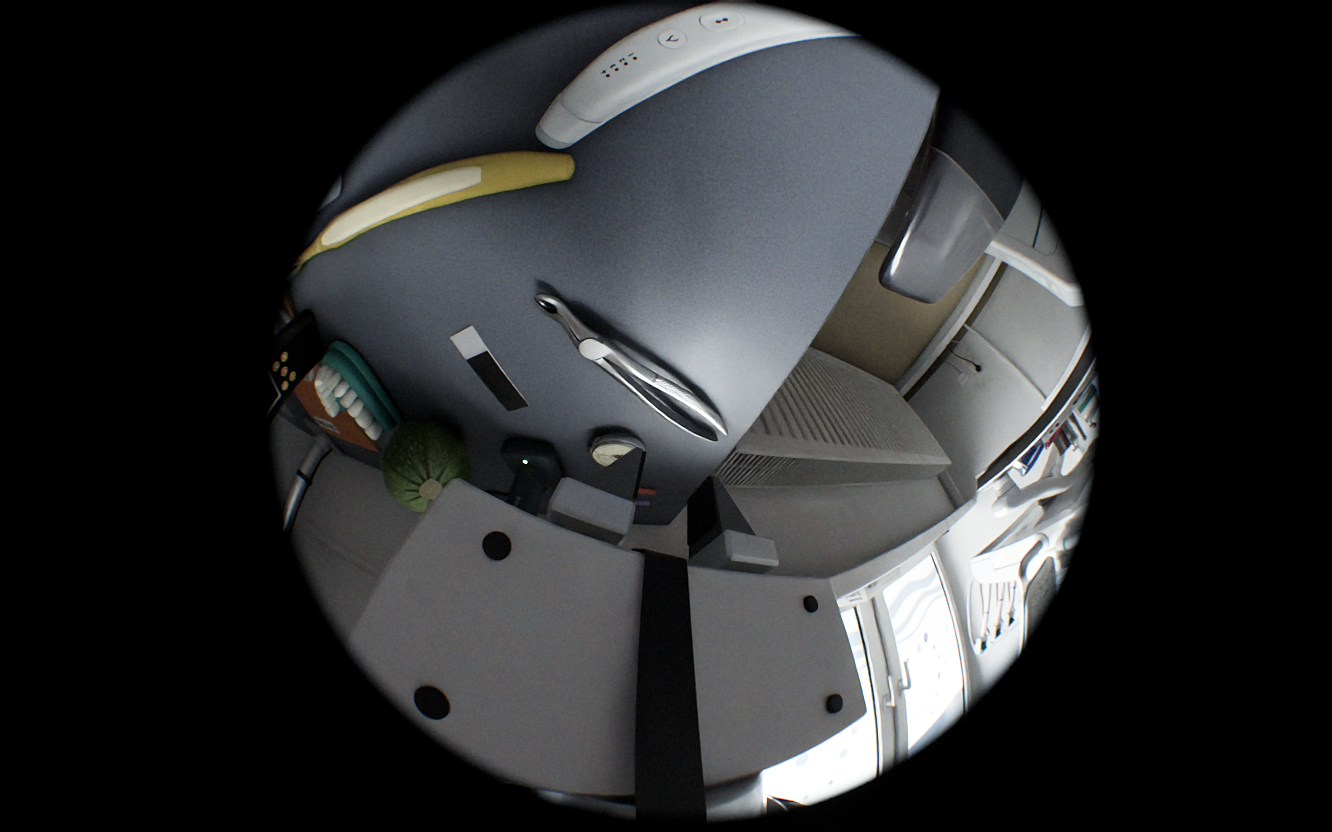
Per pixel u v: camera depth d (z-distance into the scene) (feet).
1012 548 0.481
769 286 0.387
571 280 0.348
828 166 0.223
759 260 0.351
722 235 0.319
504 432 0.613
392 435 0.375
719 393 0.576
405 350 0.357
